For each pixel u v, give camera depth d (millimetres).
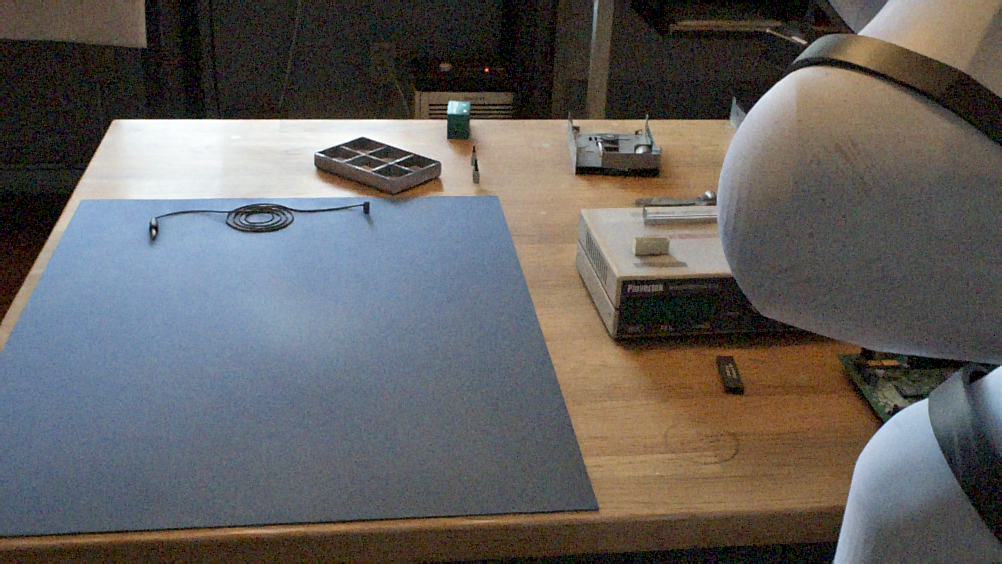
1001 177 370
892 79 390
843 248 384
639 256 997
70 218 1176
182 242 1131
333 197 1252
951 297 381
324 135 1438
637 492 799
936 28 399
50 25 2232
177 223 1171
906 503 448
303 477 794
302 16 3030
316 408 873
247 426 848
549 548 776
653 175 1353
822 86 399
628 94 3249
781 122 397
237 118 2962
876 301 390
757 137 405
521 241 1173
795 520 793
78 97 3051
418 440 841
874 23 427
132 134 1411
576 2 3013
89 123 3087
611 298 980
